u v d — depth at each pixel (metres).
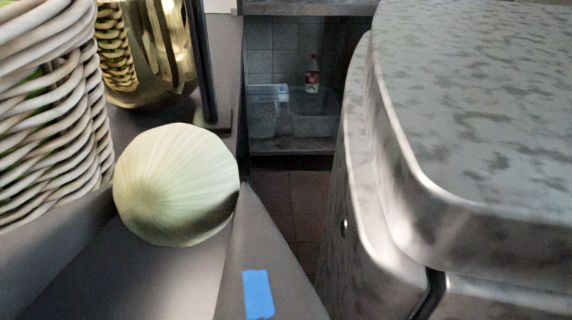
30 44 0.212
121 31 0.399
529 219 0.229
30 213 0.288
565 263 0.250
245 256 0.100
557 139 0.302
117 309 0.274
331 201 0.576
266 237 0.112
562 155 0.283
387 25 0.567
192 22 0.391
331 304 0.489
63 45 0.237
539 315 0.277
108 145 0.368
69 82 0.261
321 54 1.916
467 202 0.237
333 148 1.544
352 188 0.376
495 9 0.676
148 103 0.473
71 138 0.279
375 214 0.344
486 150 0.286
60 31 0.233
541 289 0.281
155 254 0.317
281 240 0.111
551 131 0.313
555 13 0.665
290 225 1.423
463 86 0.385
